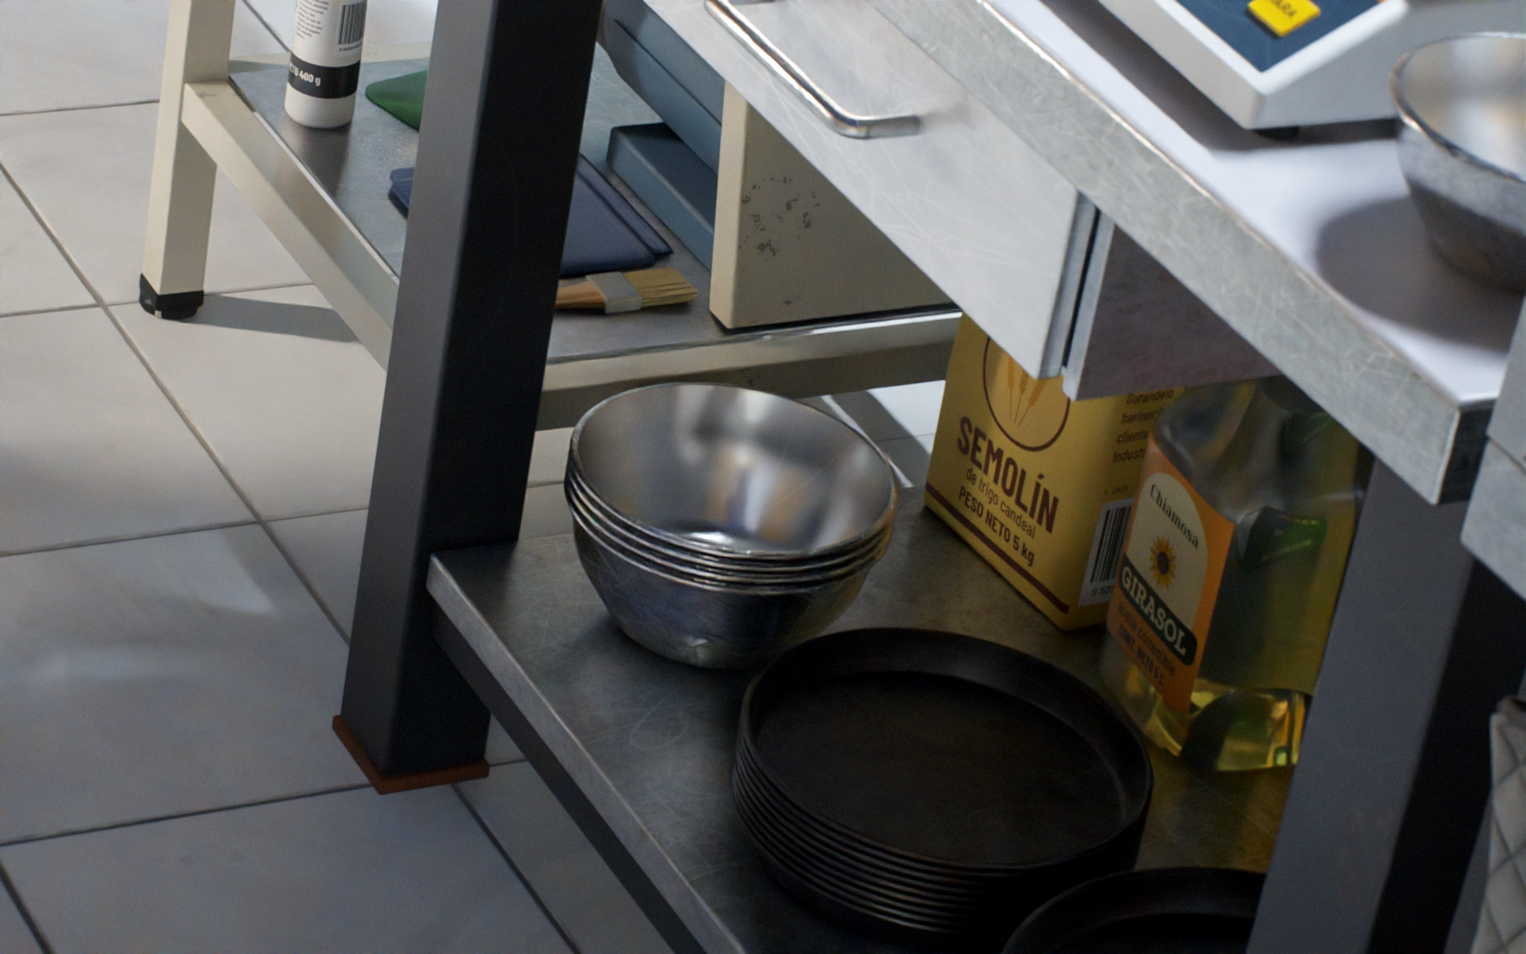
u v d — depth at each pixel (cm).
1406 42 209.4
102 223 379.3
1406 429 194.2
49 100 398.1
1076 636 304.6
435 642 307.0
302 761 314.0
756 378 328.8
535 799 313.8
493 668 295.3
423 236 295.7
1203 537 285.5
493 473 301.8
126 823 304.9
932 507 315.9
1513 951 183.9
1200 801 289.0
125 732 314.0
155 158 362.5
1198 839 285.1
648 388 301.4
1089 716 284.4
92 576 330.9
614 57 351.3
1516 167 208.2
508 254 293.0
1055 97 216.4
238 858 302.8
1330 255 200.9
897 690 286.2
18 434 347.2
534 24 284.7
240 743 314.8
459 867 305.5
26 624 324.1
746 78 247.7
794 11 242.1
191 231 363.3
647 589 288.4
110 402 353.4
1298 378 200.9
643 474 302.7
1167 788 289.8
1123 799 278.8
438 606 304.6
